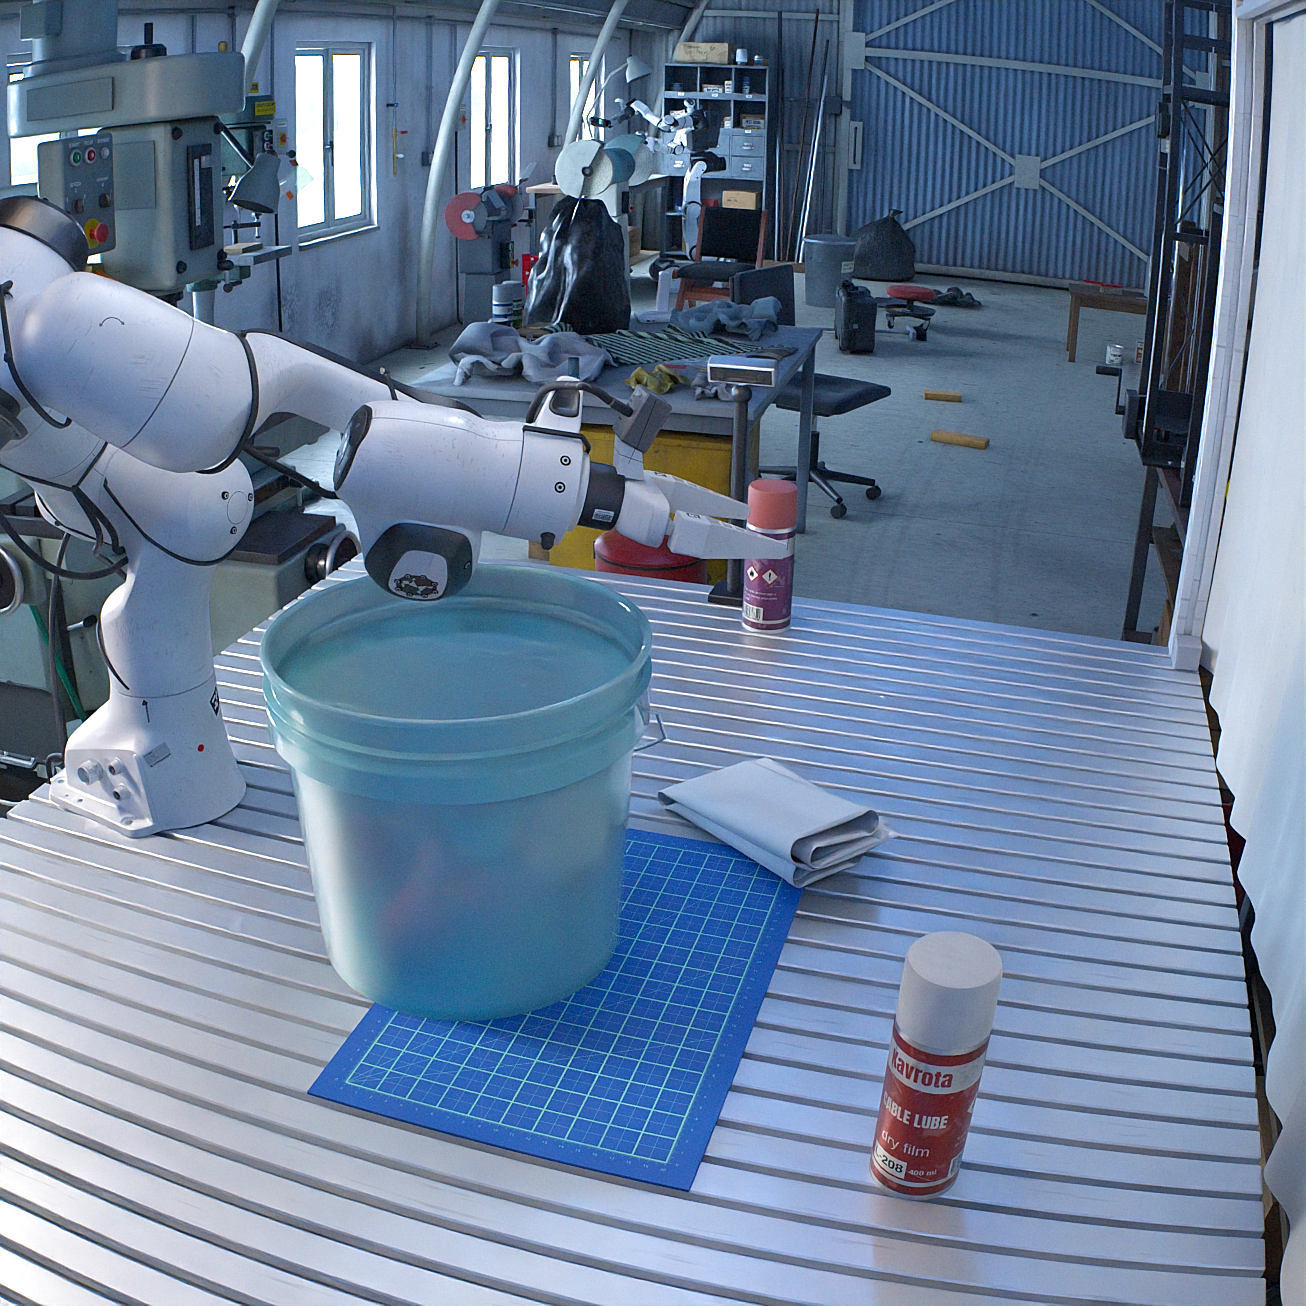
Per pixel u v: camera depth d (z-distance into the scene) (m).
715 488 3.694
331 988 1.076
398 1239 0.827
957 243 11.376
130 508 1.152
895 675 1.662
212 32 5.376
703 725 1.529
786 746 1.487
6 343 0.840
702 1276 0.808
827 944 1.154
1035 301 10.496
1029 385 7.451
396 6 7.053
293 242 6.492
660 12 10.467
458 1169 0.893
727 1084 0.981
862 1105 0.963
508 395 3.659
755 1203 0.871
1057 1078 0.983
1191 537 1.659
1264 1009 1.722
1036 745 1.499
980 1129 0.940
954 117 10.913
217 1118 0.921
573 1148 0.914
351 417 0.991
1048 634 1.792
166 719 1.258
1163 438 3.457
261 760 1.427
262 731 1.488
